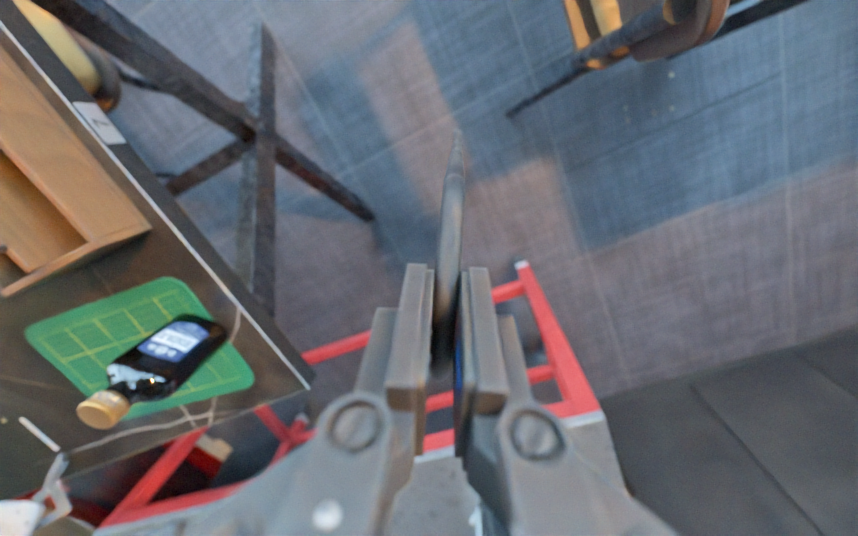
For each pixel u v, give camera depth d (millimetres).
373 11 858
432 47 886
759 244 1075
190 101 545
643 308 1201
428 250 1144
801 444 920
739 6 816
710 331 1229
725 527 849
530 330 1268
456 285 84
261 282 497
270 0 859
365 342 1077
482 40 873
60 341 436
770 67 867
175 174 1068
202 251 381
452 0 840
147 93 971
